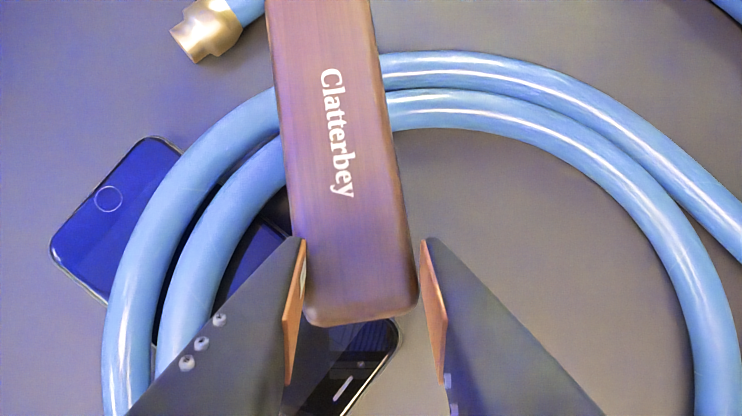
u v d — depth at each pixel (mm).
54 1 270
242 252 234
